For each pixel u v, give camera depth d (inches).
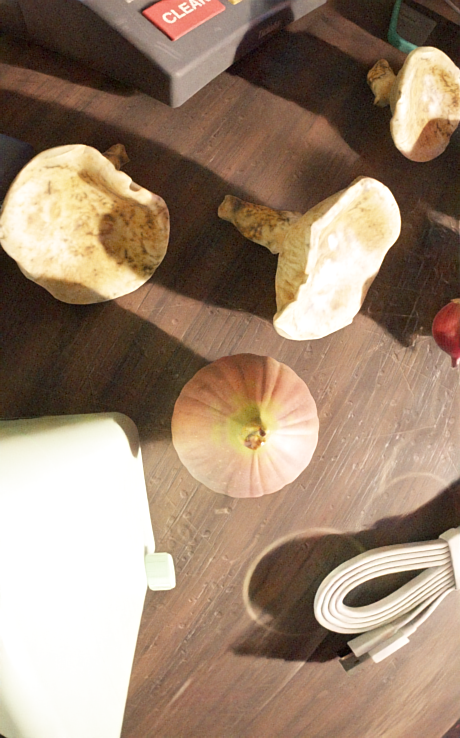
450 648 5.94
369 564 5.77
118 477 3.83
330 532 6.08
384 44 7.93
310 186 6.92
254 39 6.65
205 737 5.08
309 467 6.20
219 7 5.60
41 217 4.93
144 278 6.10
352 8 8.08
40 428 2.44
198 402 4.64
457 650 5.94
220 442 4.36
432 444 6.51
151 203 5.07
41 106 6.56
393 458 6.39
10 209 4.49
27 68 6.67
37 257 5.24
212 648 5.52
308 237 4.66
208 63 6.09
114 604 2.57
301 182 6.91
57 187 4.79
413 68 5.54
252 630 5.66
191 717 5.16
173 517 5.83
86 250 5.66
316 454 6.25
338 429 6.35
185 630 5.53
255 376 4.69
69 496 2.18
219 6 5.59
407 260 6.95
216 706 5.28
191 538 5.82
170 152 6.70
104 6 4.76
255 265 6.57
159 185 6.58
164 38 5.40
